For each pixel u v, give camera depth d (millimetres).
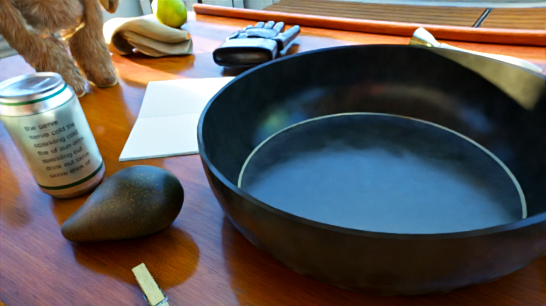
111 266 342
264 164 440
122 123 559
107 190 330
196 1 2529
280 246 272
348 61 504
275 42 689
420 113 492
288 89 502
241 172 430
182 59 759
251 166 439
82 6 621
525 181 375
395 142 456
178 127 531
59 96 375
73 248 364
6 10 552
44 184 407
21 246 373
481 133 439
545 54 627
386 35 774
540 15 1654
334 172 418
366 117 509
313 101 517
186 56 772
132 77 701
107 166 471
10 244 376
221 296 307
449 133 462
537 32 647
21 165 488
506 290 295
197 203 401
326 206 375
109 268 341
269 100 490
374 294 285
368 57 498
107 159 484
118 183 327
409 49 478
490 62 423
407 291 265
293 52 744
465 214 353
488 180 389
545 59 613
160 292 301
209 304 302
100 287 325
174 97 599
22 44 592
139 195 322
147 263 341
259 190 403
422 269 242
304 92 512
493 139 426
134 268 322
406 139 459
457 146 439
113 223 329
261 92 479
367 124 494
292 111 509
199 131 348
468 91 452
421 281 251
